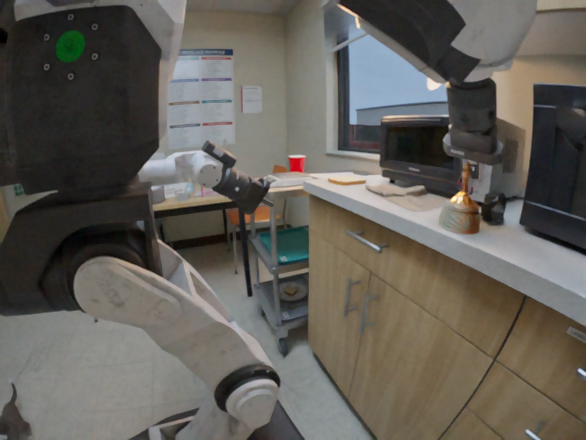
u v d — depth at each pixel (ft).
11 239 0.582
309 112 6.777
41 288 0.693
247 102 7.663
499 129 1.537
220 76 7.066
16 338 3.060
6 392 1.816
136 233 0.991
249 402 1.277
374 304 2.113
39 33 0.365
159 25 0.592
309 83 6.498
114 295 0.803
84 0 0.397
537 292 0.784
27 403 1.894
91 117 0.581
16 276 0.610
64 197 0.726
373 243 2.046
